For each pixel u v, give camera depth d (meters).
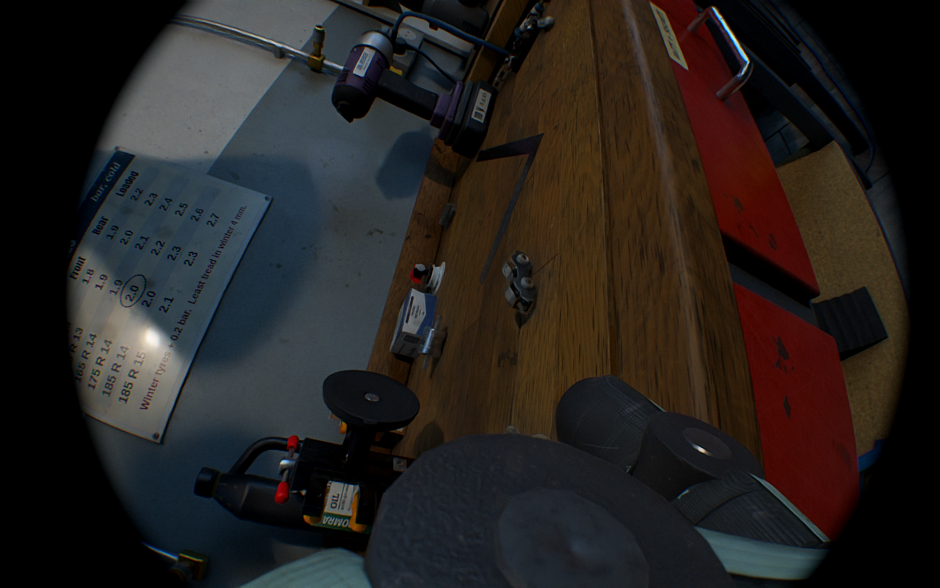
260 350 0.547
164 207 0.553
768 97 0.605
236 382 0.515
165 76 0.642
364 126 0.806
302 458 0.282
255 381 0.527
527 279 0.248
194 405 0.479
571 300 0.210
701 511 0.056
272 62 0.770
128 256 0.501
